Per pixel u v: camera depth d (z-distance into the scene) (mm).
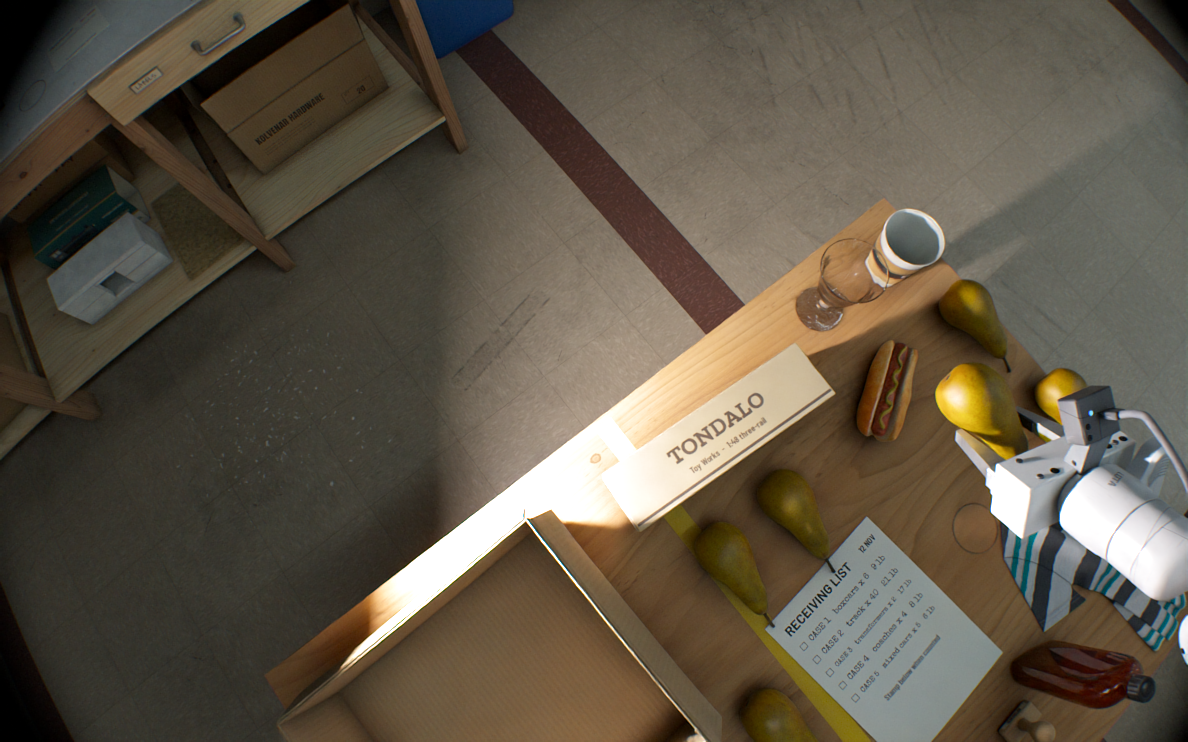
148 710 1466
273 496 1615
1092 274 1778
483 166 1866
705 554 750
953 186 1851
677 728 751
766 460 840
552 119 1908
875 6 2038
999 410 575
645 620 789
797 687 766
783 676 770
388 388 1691
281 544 1584
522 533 739
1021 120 1921
